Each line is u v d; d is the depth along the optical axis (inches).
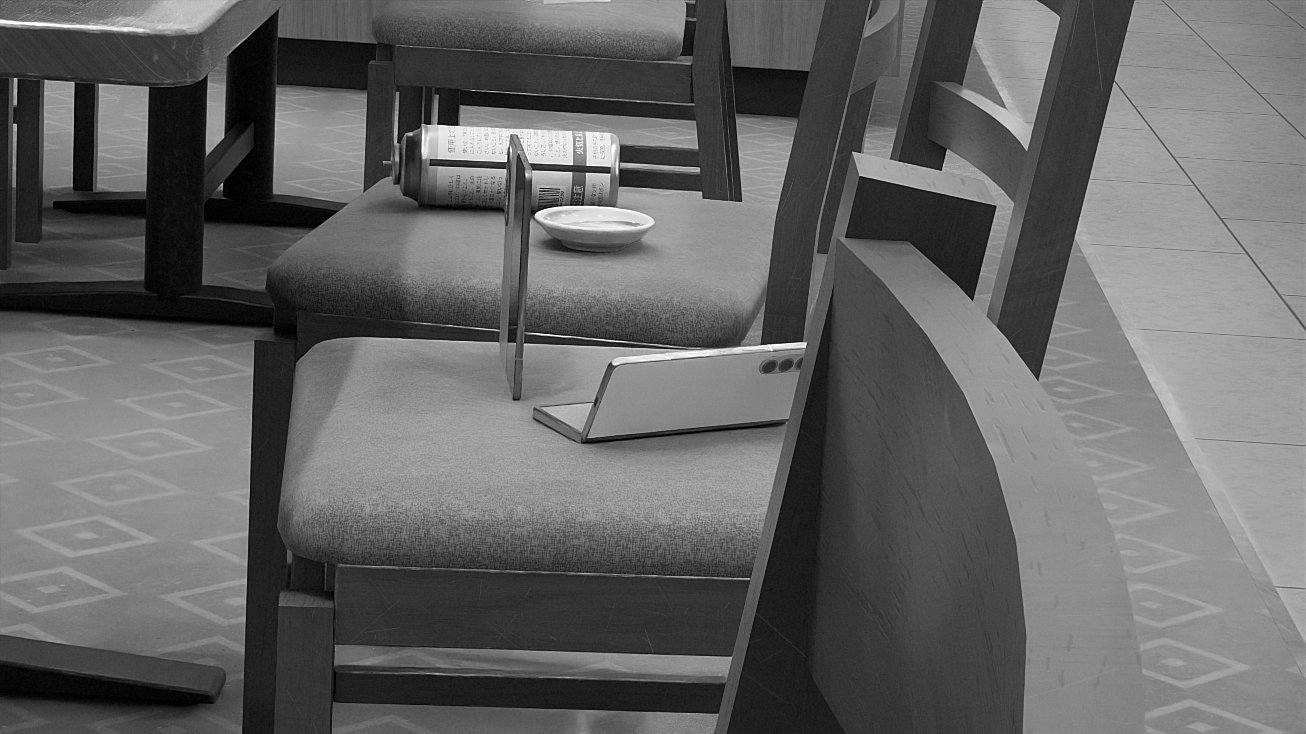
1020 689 18.16
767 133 233.84
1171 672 119.99
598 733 109.94
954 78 88.48
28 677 109.30
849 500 28.13
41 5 71.05
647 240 103.54
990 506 21.67
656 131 231.75
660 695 92.47
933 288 26.92
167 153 162.45
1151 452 151.36
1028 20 307.07
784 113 241.72
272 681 101.27
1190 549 135.99
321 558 73.97
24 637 116.03
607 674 92.61
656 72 154.99
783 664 29.77
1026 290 73.36
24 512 131.03
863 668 27.39
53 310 166.03
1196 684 118.82
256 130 188.53
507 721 110.55
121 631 117.32
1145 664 120.72
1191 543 136.88
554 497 74.78
